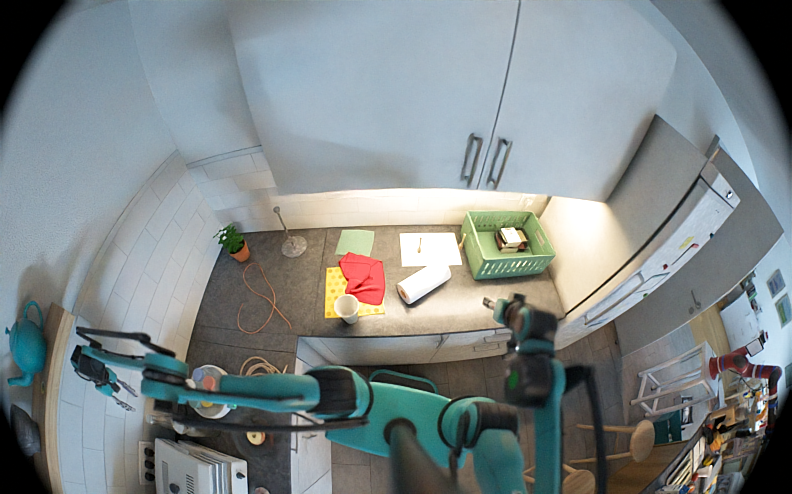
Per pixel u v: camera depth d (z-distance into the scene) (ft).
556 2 0.691
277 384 1.212
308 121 1.576
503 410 1.274
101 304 1.255
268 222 3.992
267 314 3.193
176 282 2.673
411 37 1.098
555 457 0.613
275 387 1.193
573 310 3.082
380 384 2.003
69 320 0.589
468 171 2.028
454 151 1.859
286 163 1.869
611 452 3.356
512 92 1.379
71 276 0.850
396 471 0.472
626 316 5.304
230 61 1.715
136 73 1.164
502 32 1.002
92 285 1.145
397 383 4.596
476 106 1.511
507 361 5.519
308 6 0.853
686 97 1.224
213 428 0.822
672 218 1.267
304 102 1.442
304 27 0.975
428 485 0.303
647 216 1.622
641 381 4.437
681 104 1.399
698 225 1.123
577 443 3.853
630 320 5.075
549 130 1.605
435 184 2.154
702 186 0.805
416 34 1.079
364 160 1.918
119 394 1.198
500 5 0.833
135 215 1.837
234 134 2.545
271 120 1.517
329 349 3.941
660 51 0.565
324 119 1.578
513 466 0.830
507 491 0.682
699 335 4.661
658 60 0.653
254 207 3.664
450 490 0.272
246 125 2.478
